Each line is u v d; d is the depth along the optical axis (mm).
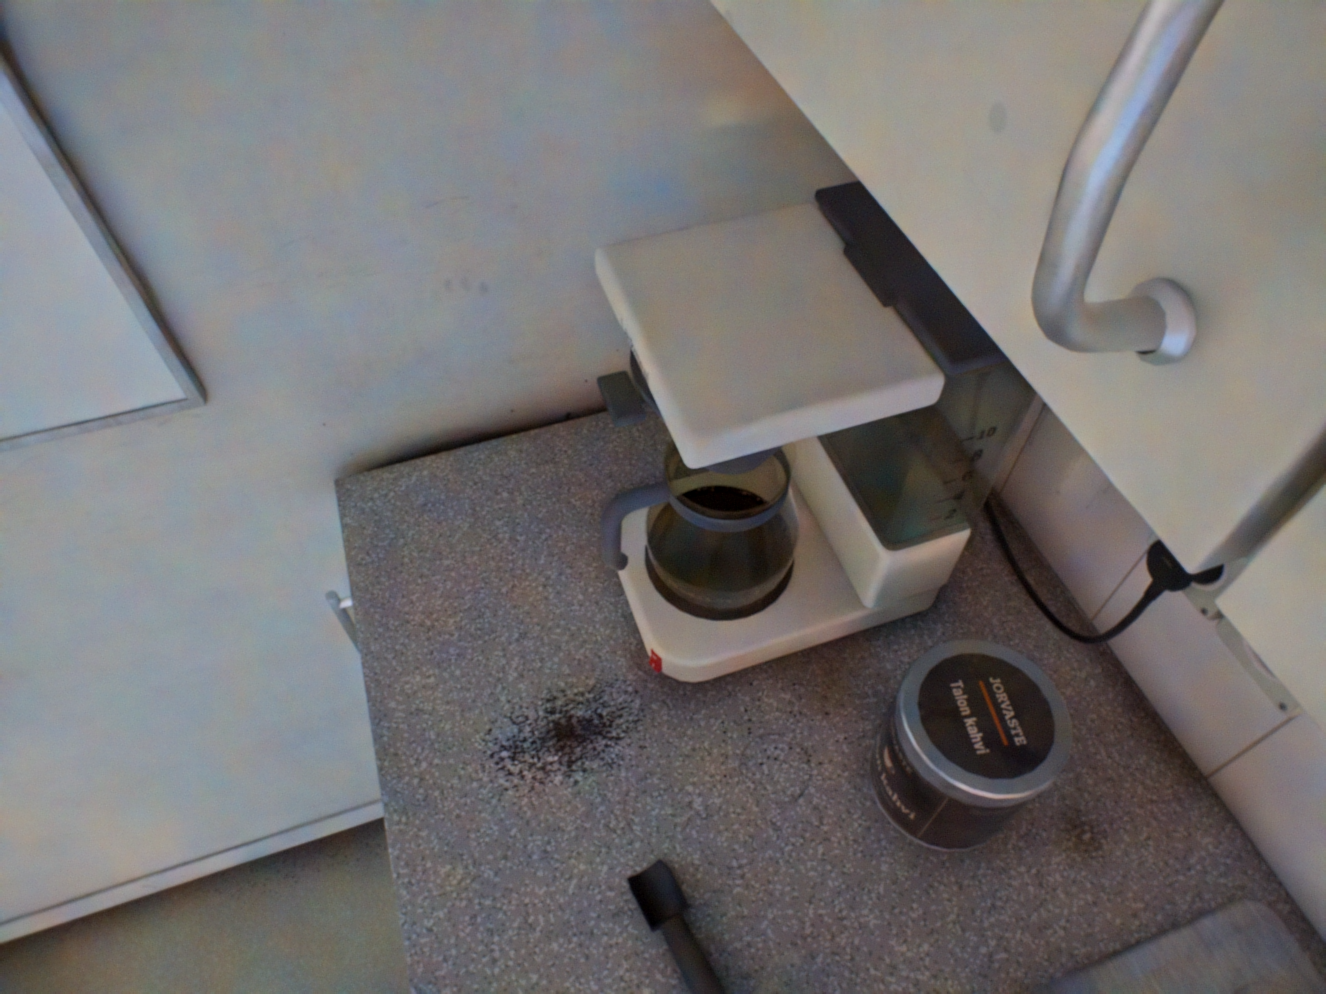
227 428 798
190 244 656
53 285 632
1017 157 242
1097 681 740
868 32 295
